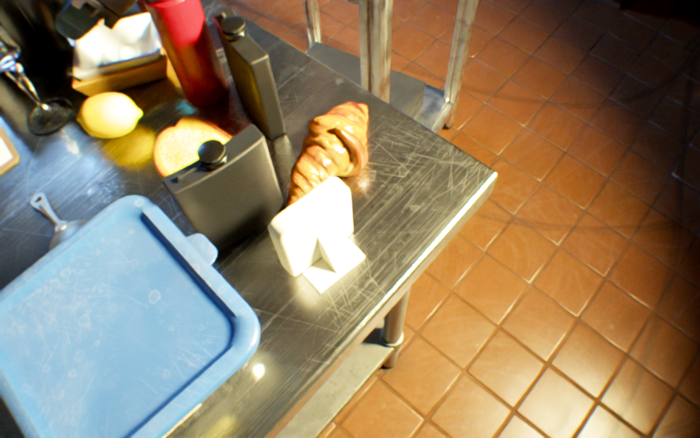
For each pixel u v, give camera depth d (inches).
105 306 15.71
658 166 63.14
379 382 52.22
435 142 22.73
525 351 52.89
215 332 15.16
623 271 56.49
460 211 21.00
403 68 73.04
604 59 72.43
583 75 71.06
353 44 75.82
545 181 62.74
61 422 14.01
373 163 22.34
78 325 15.44
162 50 24.47
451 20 77.50
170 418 13.68
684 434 47.59
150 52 25.26
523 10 78.22
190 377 14.48
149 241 16.75
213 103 24.32
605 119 67.04
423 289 56.81
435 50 74.45
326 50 61.61
